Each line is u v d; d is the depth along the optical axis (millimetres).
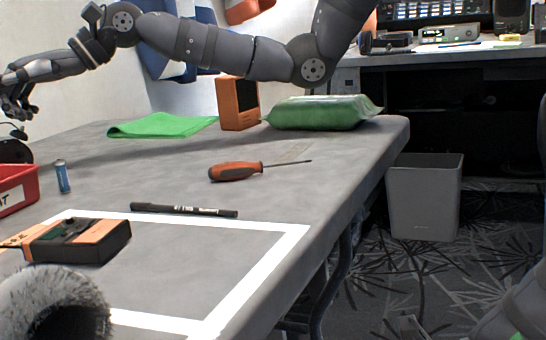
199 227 632
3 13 1146
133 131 1144
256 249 560
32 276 376
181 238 607
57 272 382
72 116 1329
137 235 628
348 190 707
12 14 1166
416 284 1934
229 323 436
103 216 699
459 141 2738
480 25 2469
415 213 2226
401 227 2272
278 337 1508
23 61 861
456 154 2285
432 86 2709
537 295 525
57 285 374
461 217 2442
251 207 677
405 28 2578
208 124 1177
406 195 2213
